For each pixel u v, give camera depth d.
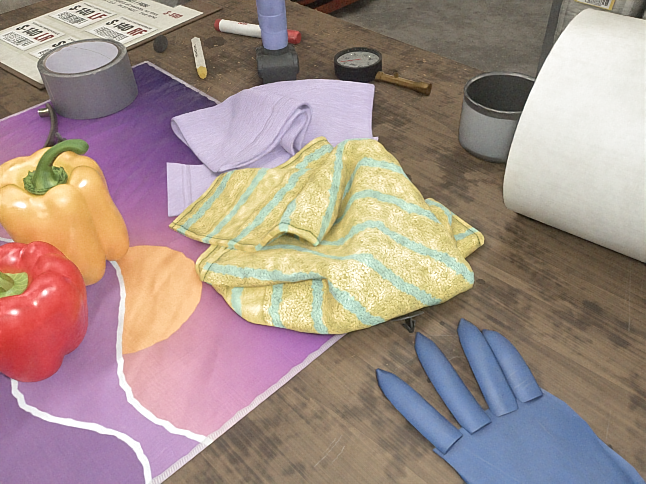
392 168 0.466
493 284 0.460
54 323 0.378
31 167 0.439
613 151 0.383
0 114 0.696
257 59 0.682
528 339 0.420
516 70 2.371
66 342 0.401
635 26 0.404
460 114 0.648
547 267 0.471
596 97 0.387
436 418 0.368
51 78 0.644
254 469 0.358
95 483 0.355
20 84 0.751
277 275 0.421
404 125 0.637
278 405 0.390
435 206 0.484
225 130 0.627
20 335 0.363
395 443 0.366
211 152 0.597
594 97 0.387
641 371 0.396
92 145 0.634
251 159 0.564
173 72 0.756
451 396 0.376
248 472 0.357
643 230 0.396
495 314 0.438
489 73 0.593
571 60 0.399
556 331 0.424
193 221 0.523
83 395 0.401
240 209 0.515
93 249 0.446
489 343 0.399
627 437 0.362
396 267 0.416
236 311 0.438
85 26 0.870
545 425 0.364
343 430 0.374
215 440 0.373
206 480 0.354
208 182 0.567
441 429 0.362
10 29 0.874
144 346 0.430
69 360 0.423
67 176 0.432
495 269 0.472
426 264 0.426
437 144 0.607
